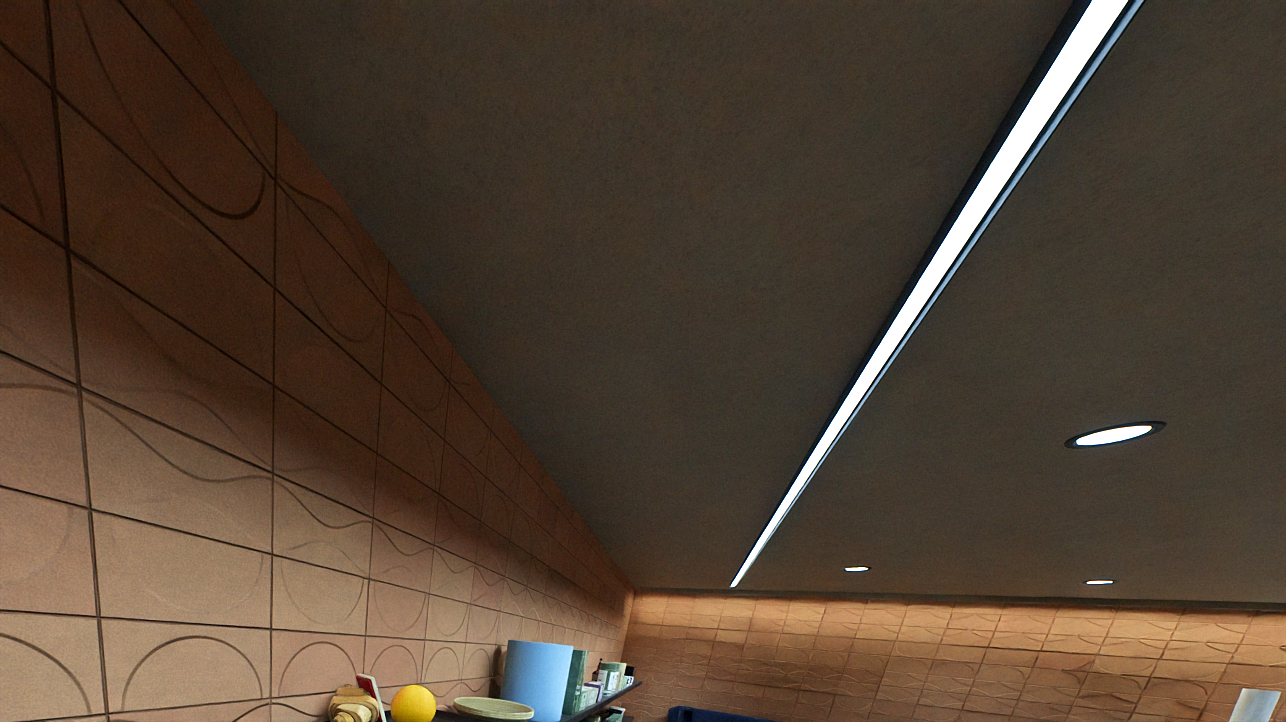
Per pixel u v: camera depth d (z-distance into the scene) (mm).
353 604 684
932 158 418
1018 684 2420
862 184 446
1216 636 2059
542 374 817
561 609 1730
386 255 591
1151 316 564
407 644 839
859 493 1205
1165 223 454
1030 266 514
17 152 299
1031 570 1787
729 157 435
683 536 1814
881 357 659
